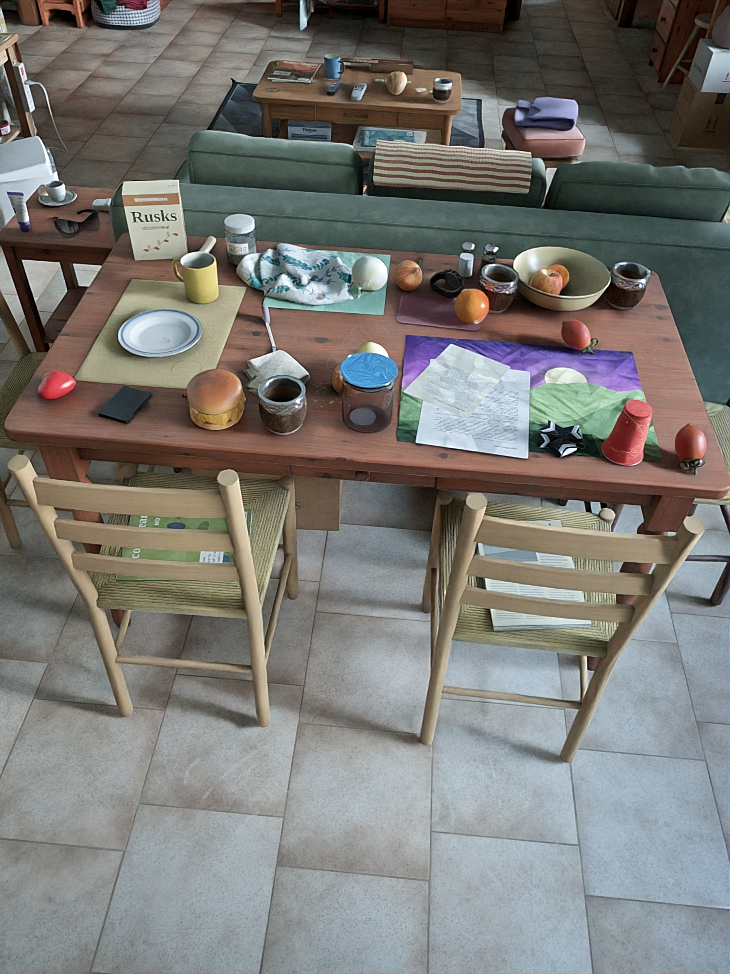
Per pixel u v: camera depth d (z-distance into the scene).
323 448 1.448
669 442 1.497
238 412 1.470
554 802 1.748
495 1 5.684
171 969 1.492
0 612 2.050
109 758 1.781
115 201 2.053
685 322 2.143
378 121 3.668
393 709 1.895
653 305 1.843
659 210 2.125
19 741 1.802
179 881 1.603
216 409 1.427
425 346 1.689
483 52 5.538
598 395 1.589
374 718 1.876
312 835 1.677
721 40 4.113
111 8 5.432
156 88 4.795
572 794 1.763
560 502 2.395
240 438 1.459
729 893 1.626
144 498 1.234
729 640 2.074
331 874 1.623
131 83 4.840
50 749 1.791
